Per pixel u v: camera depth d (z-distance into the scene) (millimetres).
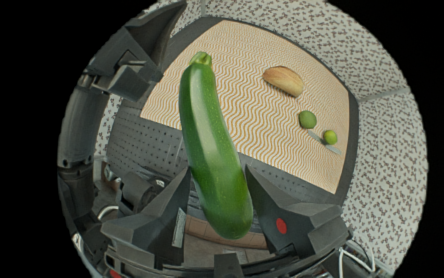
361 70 203
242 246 1264
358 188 391
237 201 89
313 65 339
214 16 207
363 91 319
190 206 286
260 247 1317
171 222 55
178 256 53
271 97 322
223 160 83
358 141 445
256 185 84
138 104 241
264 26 263
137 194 134
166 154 287
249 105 314
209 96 74
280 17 168
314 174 382
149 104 252
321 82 355
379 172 273
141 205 141
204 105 73
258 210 86
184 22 164
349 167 437
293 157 357
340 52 205
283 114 335
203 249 904
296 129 349
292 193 372
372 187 301
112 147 232
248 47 282
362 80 256
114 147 235
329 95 369
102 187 612
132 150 258
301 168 367
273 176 351
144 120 257
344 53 192
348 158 428
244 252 1079
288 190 368
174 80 258
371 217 250
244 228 97
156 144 277
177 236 59
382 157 262
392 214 134
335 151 370
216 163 81
